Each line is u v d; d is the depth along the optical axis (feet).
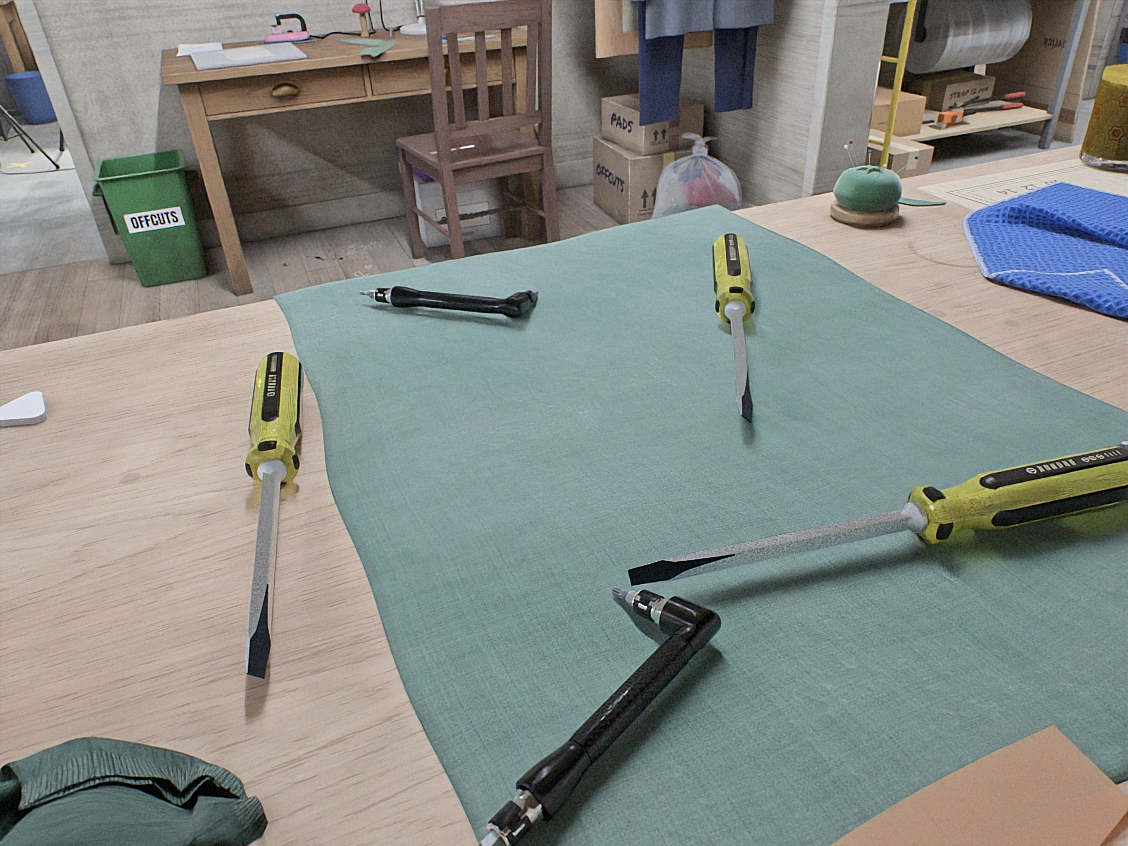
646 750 1.059
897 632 1.207
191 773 1.044
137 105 10.024
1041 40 13.457
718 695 1.126
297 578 1.358
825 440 1.626
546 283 2.333
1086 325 1.990
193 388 1.910
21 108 17.997
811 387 1.797
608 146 11.019
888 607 1.249
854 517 1.427
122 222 9.558
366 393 1.855
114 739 1.031
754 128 10.134
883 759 1.034
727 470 1.556
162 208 9.645
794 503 1.466
